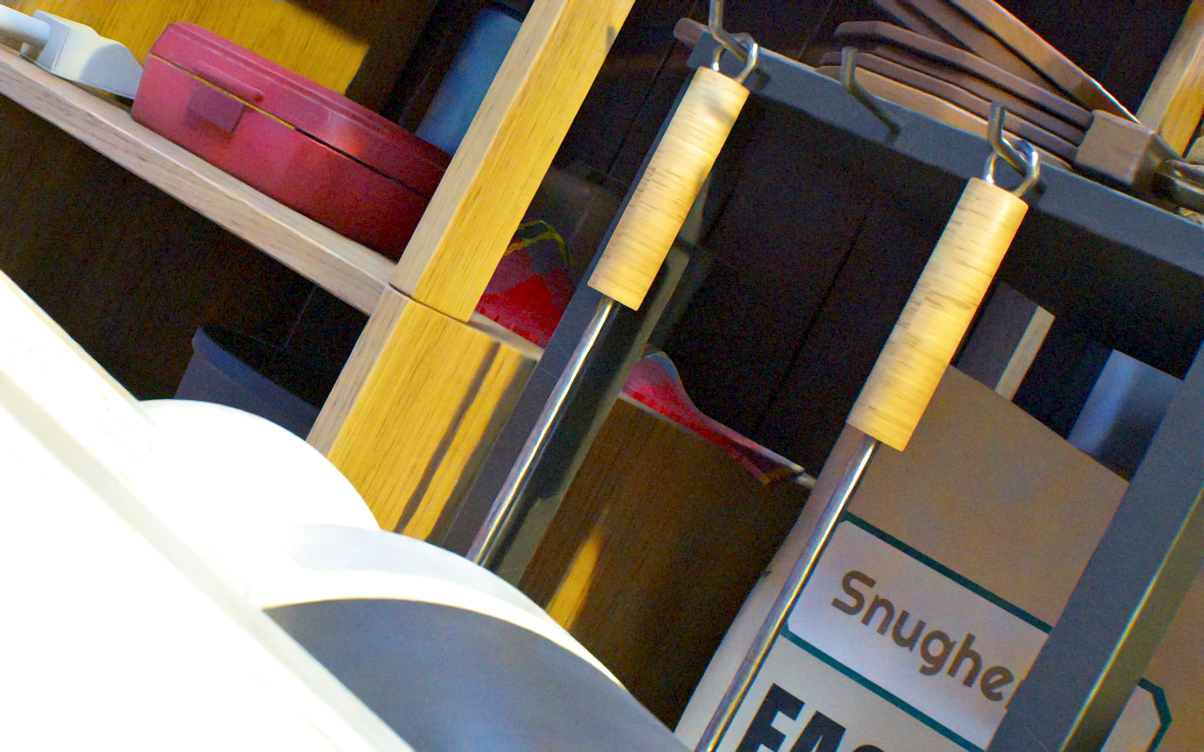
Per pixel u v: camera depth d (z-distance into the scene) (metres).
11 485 0.192
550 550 1.147
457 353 1.061
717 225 1.617
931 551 1.049
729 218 1.611
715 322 1.591
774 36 1.633
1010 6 1.493
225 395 1.226
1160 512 0.825
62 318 1.788
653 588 1.205
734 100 0.997
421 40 1.905
